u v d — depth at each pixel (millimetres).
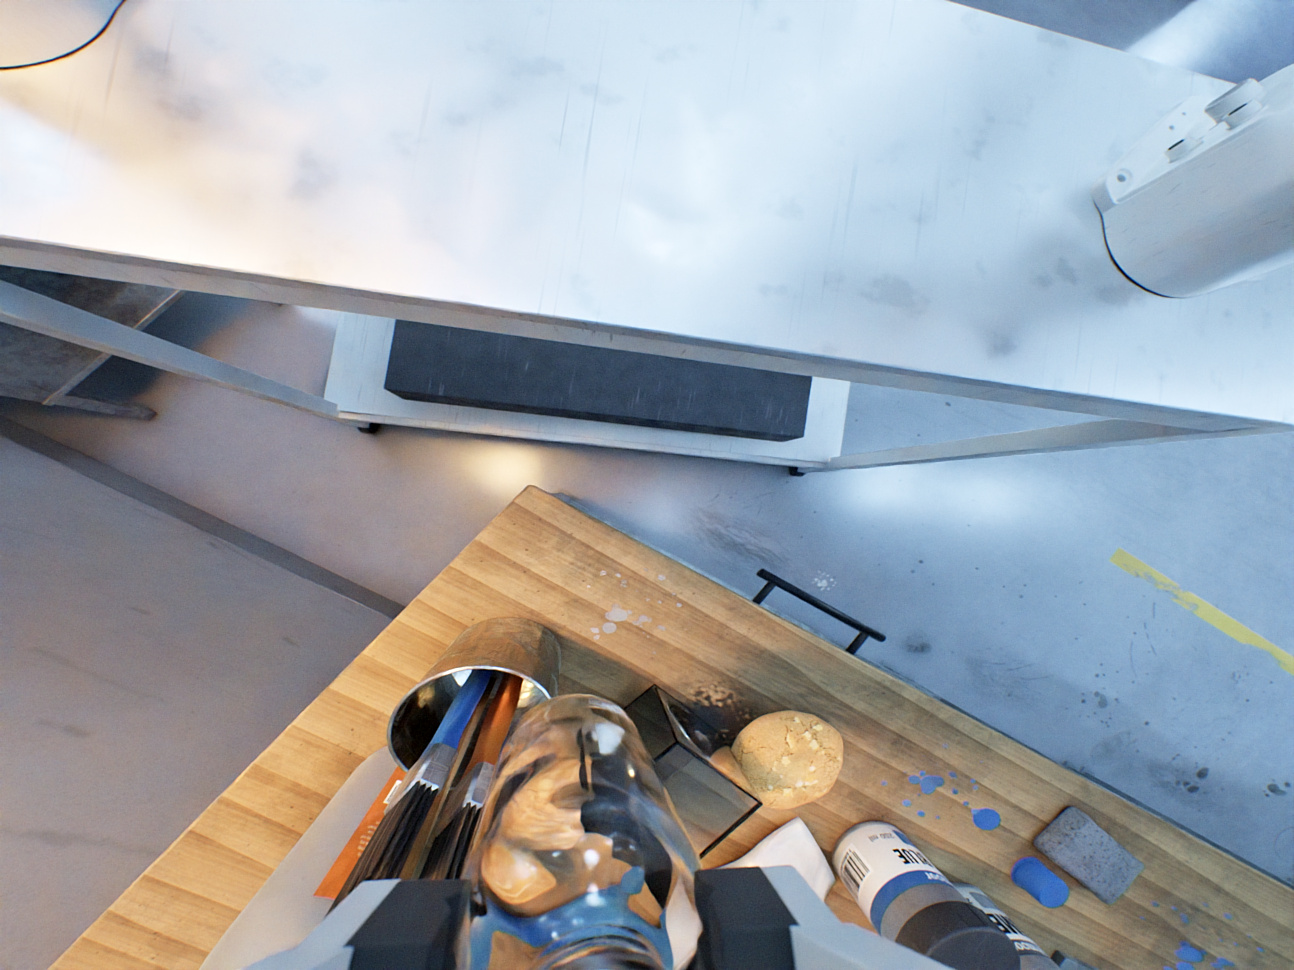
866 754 349
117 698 521
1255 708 1554
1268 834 1557
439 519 1154
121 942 272
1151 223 327
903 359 322
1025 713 1413
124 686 540
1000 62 337
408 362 845
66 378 851
